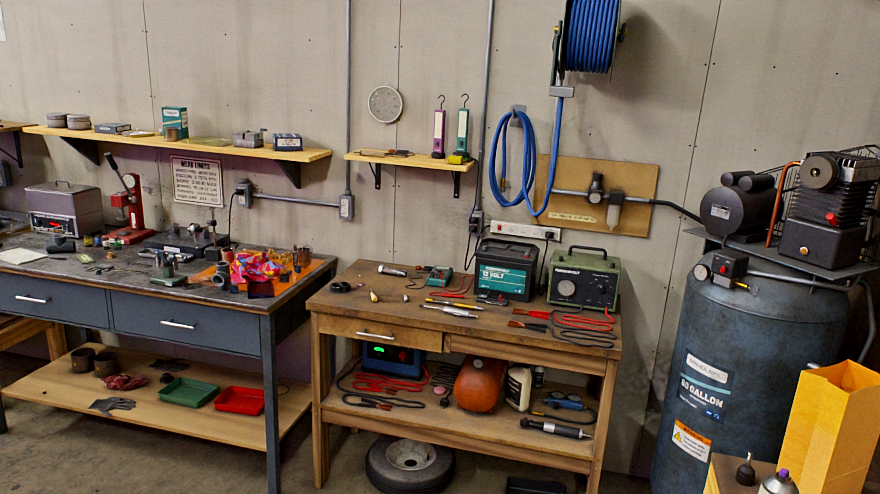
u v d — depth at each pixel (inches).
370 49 102.84
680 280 101.73
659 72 93.30
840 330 77.53
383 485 104.96
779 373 77.28
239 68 109.46
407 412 100.49
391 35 101.33
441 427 97.10
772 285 76.17
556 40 83.29
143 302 99.00
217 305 94.69
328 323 95.67
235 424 108.59
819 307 75.29
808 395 51.49
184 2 108.31
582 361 88.01
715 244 88.34
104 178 123.32
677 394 87.55
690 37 90.92
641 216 99.51
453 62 100.21
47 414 122.70
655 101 94.63
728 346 79.20
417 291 101.02
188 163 117.46
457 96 101.66
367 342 110.05
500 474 113.15
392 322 92.25
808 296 75.34
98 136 109.55
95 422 121.11
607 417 89.64
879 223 88.41
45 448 112.90
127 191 113.44
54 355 136.69
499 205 105.38
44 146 124.54
